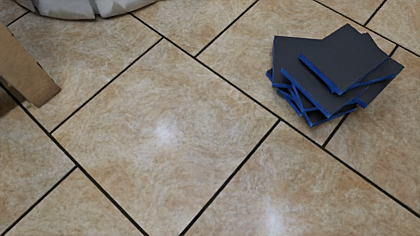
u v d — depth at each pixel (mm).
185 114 594
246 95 612
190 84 625
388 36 671
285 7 719
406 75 622
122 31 697
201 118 589
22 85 541
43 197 528
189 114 593
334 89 488
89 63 657
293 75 521
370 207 504
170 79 632
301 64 531
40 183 538
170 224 500
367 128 570
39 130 586
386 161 540
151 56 661
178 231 495
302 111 528
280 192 520
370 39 537
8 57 487
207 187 527
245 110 594
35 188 534
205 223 500
